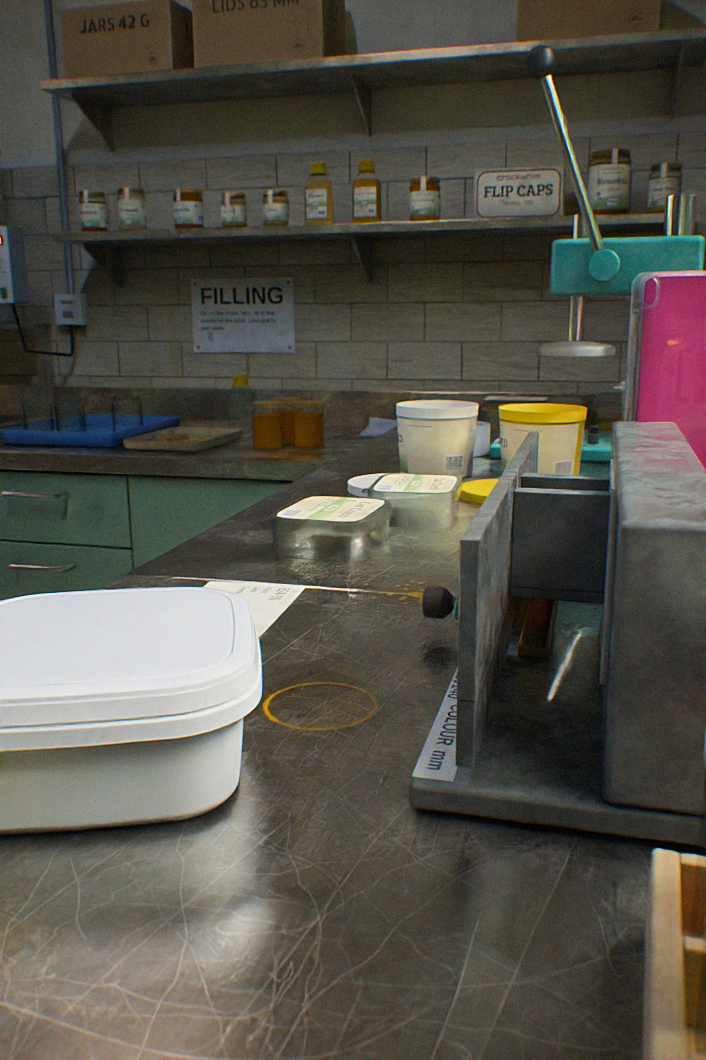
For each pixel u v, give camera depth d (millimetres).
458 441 1178
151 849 369
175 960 305
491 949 310
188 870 355
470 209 2287
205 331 2539
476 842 372
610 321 2264
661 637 346
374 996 289
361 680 538
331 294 2428
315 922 324
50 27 2434
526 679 497
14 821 372
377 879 348
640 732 357
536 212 2061
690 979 262
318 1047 269
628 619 348
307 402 1988
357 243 2231
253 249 2454
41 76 2500
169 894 340
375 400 2447
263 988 292
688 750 354
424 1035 273
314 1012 282
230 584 729
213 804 391
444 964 303
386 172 2319
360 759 442
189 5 2354
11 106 2543
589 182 2039
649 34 1886
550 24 1945
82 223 2353
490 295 2323
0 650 396
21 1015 282
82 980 297
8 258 2309
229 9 2106
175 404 2601
